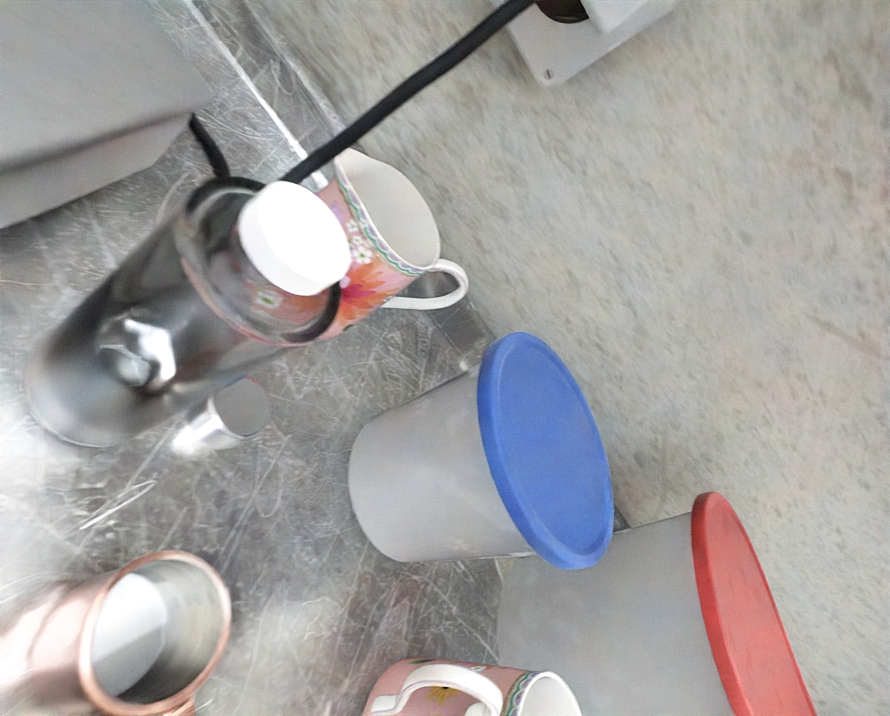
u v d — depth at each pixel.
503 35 0.331
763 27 0.292
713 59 0.306
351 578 0.301
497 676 0.261
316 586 0.282
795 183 0.330
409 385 0.406
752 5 0.289
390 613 0.314
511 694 0.245
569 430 0.315
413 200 0.336
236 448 0.274
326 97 0.382
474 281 0.437
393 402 0.384
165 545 0.230
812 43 0.291
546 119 0.352
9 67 0.175
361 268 0.294
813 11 0.285
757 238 0.356
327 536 0.299
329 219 0.160
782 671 0.349
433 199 0.407
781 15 0.288
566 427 0.313
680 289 0.392
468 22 0.332
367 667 0.289
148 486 0.233
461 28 0.335
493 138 0.368
